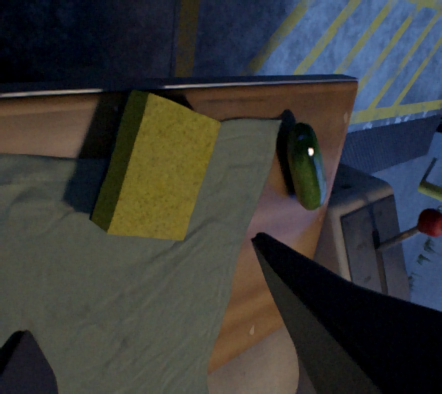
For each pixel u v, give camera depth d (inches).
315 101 14.31
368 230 19.85
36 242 8.99
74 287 10.22
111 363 12.30
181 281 13.07
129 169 8.70
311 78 13.97
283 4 62.97
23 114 7.74
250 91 11.85
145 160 8.89
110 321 11.58
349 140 95.14
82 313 10.74
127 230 9.15
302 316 2.15
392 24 88.02
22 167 8.09
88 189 9.37
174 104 9.00
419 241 176.08
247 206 13.94
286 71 69.83
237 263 14.99
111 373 12.47
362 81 88.67
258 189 13.97
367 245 19.69
